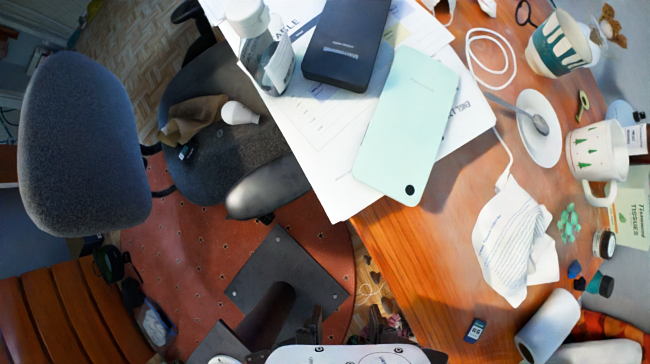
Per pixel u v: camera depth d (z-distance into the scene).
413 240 0.239
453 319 0.241
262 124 0.556
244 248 1.060
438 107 0.179
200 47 0.572
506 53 0.182
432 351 0.133
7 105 0.678
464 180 0.221
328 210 0.217
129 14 1.007
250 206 0.440
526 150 0.199
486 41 0.185
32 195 0.188
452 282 0.237
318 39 0.180
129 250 1.190
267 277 1.044
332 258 1.005
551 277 0.182
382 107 0.188
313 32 0.179
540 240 0.194
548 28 0.101
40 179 0.202
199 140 0.587
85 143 0.318
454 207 0.227
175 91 0.581
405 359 0.109
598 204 0.135
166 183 1.087
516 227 0.176
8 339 0.347
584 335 0.357
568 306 0.163
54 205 0.224
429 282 0.241
